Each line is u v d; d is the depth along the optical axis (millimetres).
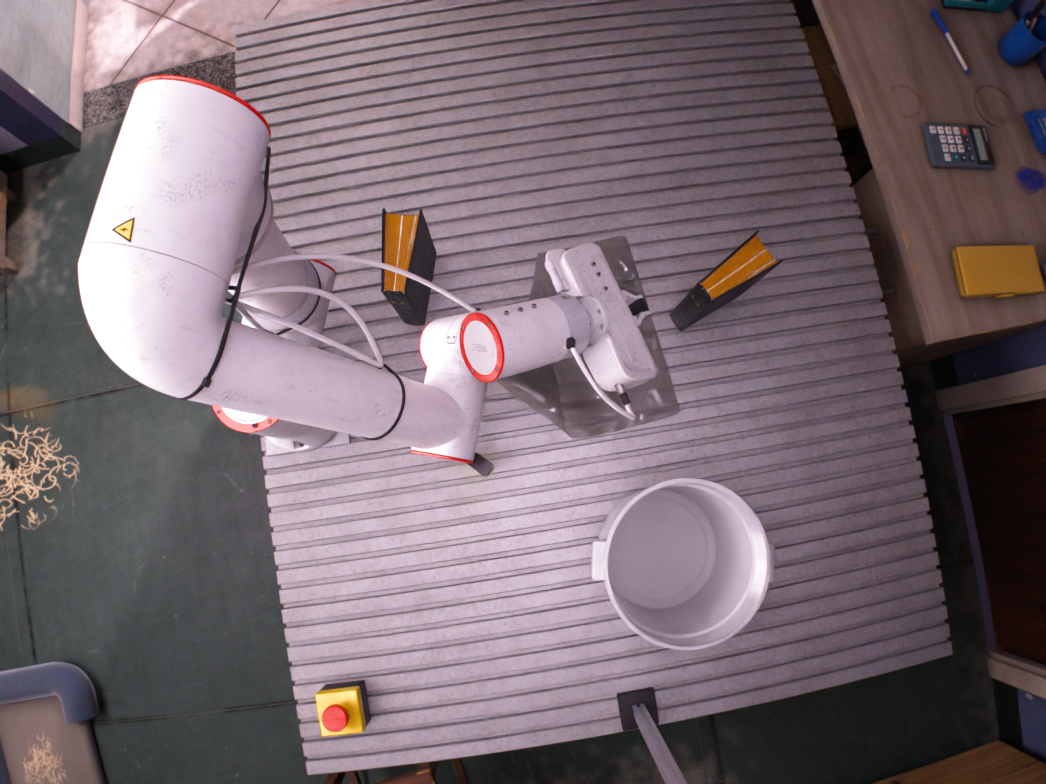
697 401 1058
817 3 1181
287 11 2013
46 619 1737
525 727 978
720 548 991
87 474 1798
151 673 1716
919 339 1125
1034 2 1136
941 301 1082
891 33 1163
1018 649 1594
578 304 751
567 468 1036
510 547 1019
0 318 1871
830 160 1109
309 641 1011
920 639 989
